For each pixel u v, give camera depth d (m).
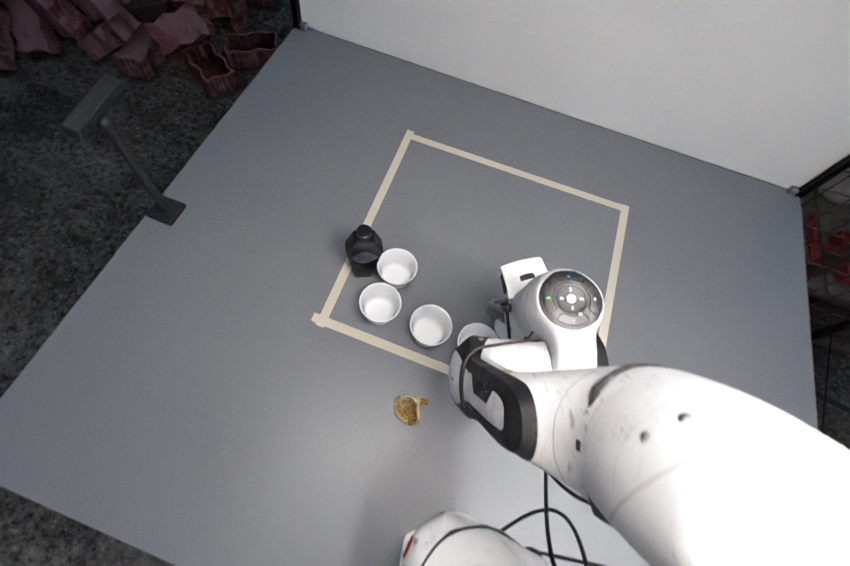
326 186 1.037
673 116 1.115
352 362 0.857
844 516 0.157
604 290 0.982
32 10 2.091
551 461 0.309
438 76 1.242
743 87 0.998
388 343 0.881
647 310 0.970
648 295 0.987
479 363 0.446
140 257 0.913
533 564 0.416
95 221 1.863
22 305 1.675
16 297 1.687
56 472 0.728
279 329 0.872
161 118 2.143
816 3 0.829
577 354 0.468
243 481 0.748
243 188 1.013
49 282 1.726
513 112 1.206
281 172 1.043
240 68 2.338
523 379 0.354
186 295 0.885
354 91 1.184
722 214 1.113
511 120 1.191
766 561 0.160
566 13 0.999
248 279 0.914
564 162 1.142
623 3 0.942
